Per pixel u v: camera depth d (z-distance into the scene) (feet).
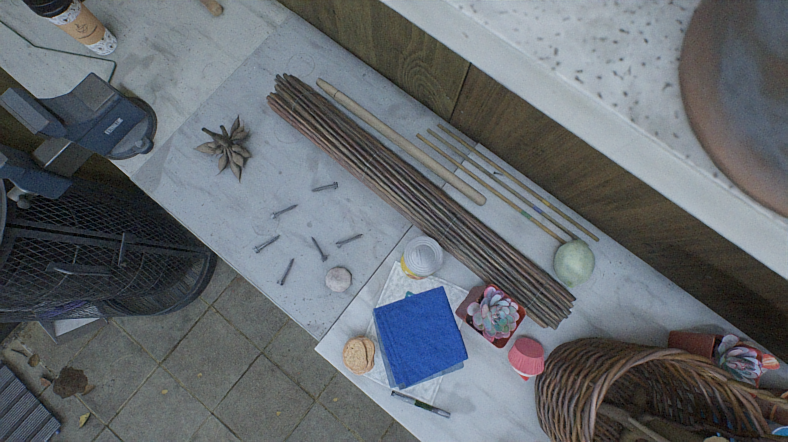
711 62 0.308
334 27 2.510
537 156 2.152
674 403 1.964
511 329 1.934
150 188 2.435
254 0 2.743
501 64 0.398
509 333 1.900
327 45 2.652
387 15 1.993
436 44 1.917
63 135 2.057
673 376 1.919
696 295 2.250
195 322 5.255
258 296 5.326
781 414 2.079
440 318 2.202
